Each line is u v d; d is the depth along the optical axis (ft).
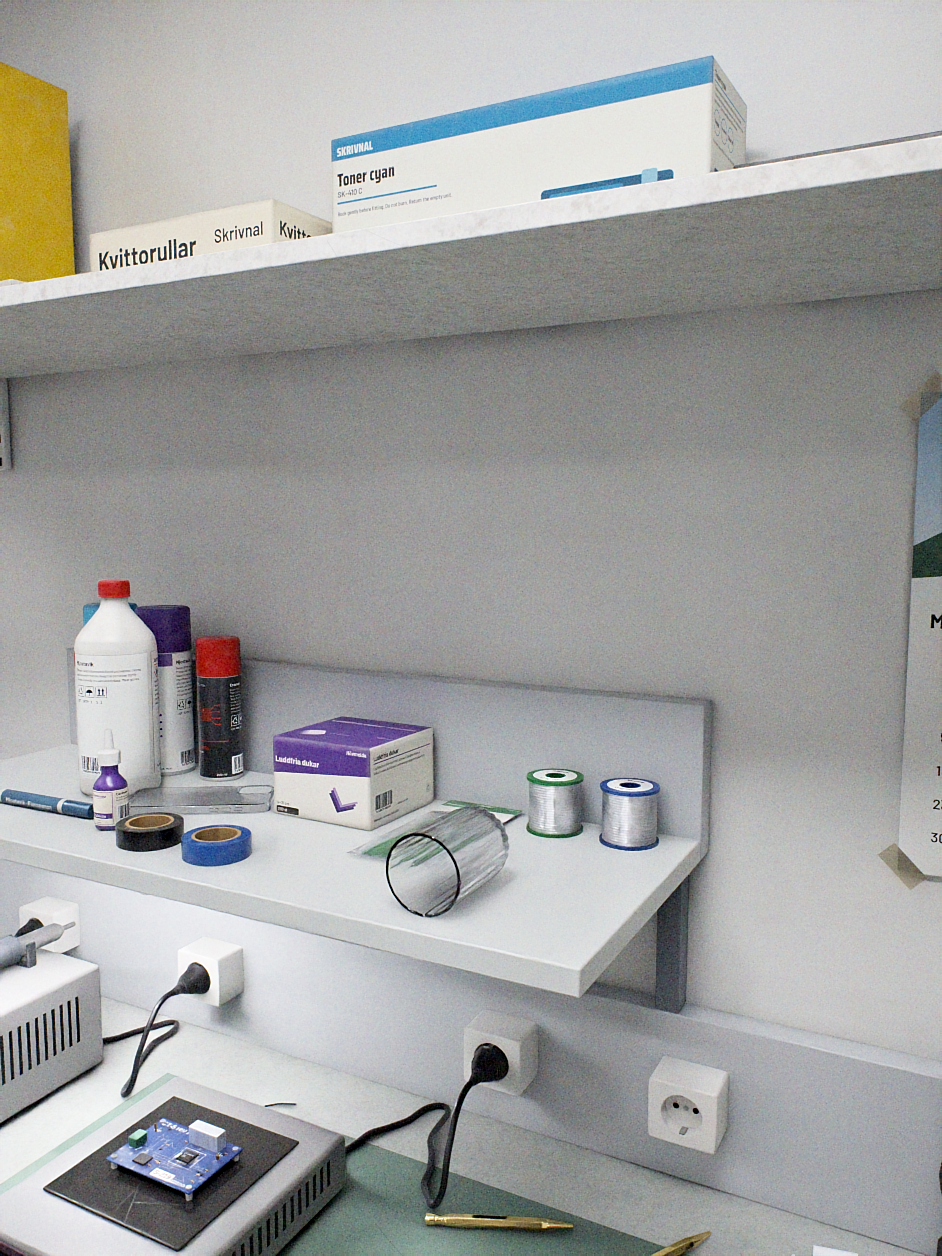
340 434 3.744
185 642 3.892
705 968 3.278
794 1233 3.025
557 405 3.327
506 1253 2.934
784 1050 3.068
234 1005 4.134
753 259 2.404
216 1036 4.168
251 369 3.909
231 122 3.838
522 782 3.402
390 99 3.507
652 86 2.623
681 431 3.142
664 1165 3.295
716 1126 3.045
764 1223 3.067
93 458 4.361
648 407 3.184
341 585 3.810
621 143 2.677
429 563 3.618
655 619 3.242
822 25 2.839
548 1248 2.954
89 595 4.456
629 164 2.672
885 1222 2.976
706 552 3.142
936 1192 2.899
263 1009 4.061
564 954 2.308
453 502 3.547
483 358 3.437
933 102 2.729
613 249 2.313
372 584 3.743
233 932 4.097
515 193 2.837
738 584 3.105
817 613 3.003
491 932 2.430
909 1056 2.974
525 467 3.404
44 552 4.566
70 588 4.509
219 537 4.070
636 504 3.234
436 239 2.261
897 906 2.978
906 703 2.895
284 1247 2.958
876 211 2.024
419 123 2.961
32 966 3.853
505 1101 3.560
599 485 3.286
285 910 2.623
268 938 4.010
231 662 3.784
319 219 3.193
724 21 2.962
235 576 4.050
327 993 3.895
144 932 4.343
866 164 1.835
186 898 2.789
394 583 3.697
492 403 3.438
